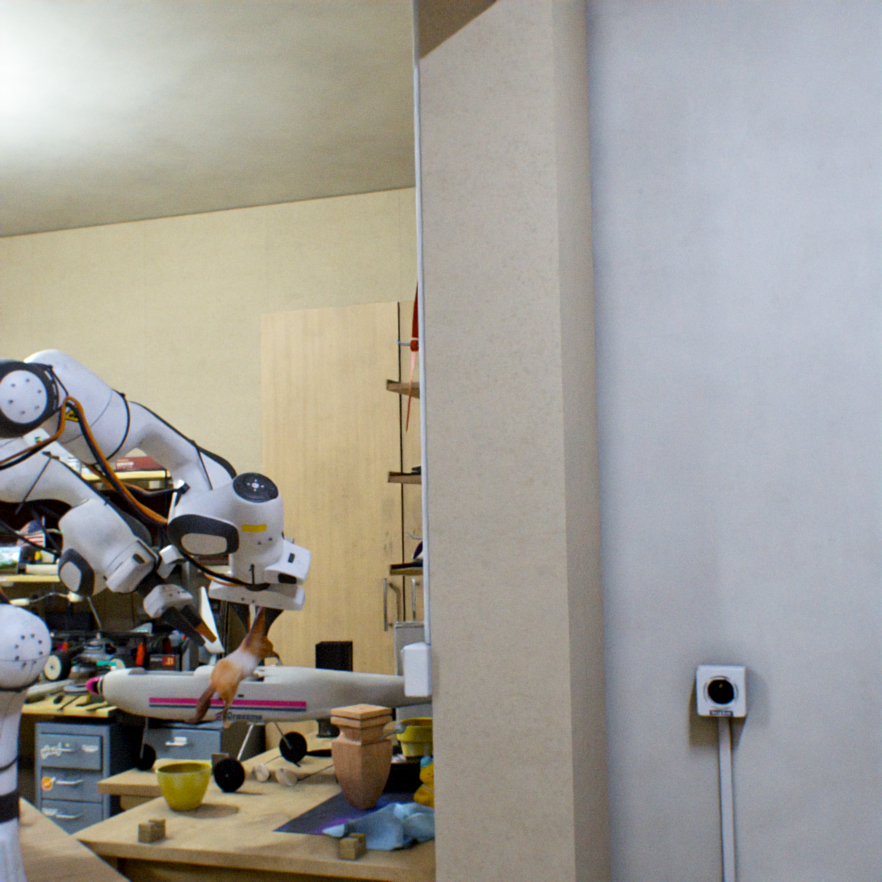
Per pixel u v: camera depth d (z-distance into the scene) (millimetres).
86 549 2001
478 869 1601
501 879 1589
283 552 1868
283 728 3771
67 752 3622
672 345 1796
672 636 1774
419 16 1694
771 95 1764
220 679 1931
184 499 1790
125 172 3869
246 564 1829
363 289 4158
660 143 1818
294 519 3795
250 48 2879
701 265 1787
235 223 4347
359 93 3197
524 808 1583
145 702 2398
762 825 1716
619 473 1813
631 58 1840
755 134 1770
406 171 3920
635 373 1813
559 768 1570
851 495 1698
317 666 2758
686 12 1814
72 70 2995
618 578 1806
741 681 1696
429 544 1648
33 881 1588
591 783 1678
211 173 3899
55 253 4614
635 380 1812
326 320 3790
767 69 1768
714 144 1790
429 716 2631
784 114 1757
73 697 3848
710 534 1762
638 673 1788
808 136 1743
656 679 1778
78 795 3617
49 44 2831
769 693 1722
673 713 1767
